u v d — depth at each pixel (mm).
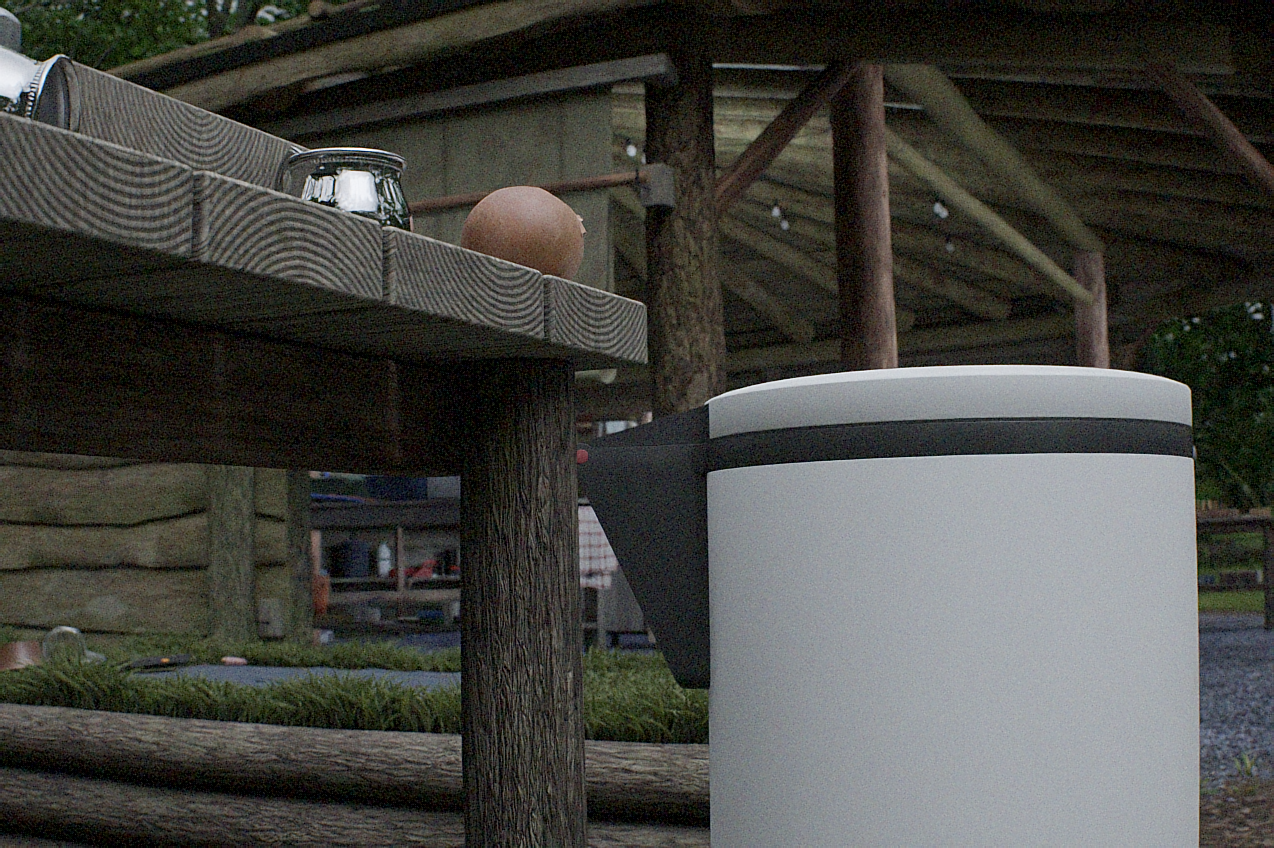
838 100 5637
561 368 956
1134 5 5109
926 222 10753
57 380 689
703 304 4474
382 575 11821
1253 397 20448
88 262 613
